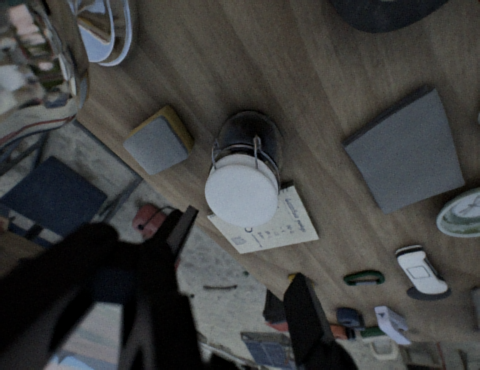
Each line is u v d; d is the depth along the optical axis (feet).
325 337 0.283
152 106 0.963
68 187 5.620
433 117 0.710
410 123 0.737
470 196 0.845
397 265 1.391
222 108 0.896
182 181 1.276
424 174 0.850
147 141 0.969
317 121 0.846
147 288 0.187
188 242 7.339
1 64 0.370
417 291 1.540
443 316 1.722
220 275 8.755
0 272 4.145
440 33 0.603
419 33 0.612
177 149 0.963
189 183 1.275
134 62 0.842
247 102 0.855
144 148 1.003
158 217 6.116
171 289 0.200
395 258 1.345
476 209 0.938
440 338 2.028
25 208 4.848
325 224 1.265
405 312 1.824
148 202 6.152
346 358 0.254
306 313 0.327
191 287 10.643
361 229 1.227
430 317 1.783
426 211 1.039
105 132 1.136
